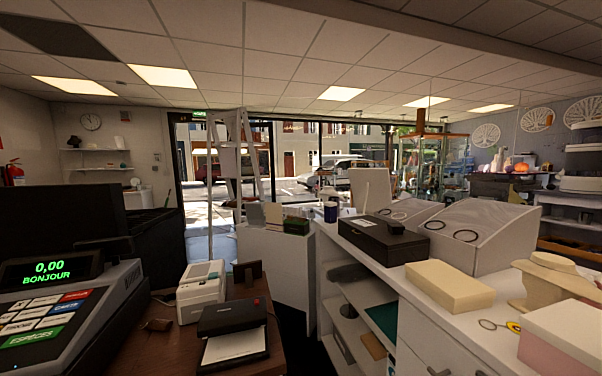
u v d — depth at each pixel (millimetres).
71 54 1883
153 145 3645
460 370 418
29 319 491
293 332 1460
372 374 821
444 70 2382
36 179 2881
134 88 2718
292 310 1680
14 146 2628
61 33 1591
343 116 4629
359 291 960
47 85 2560
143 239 1081
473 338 400
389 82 2706
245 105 3606
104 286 590
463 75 2535
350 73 2406
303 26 1565
